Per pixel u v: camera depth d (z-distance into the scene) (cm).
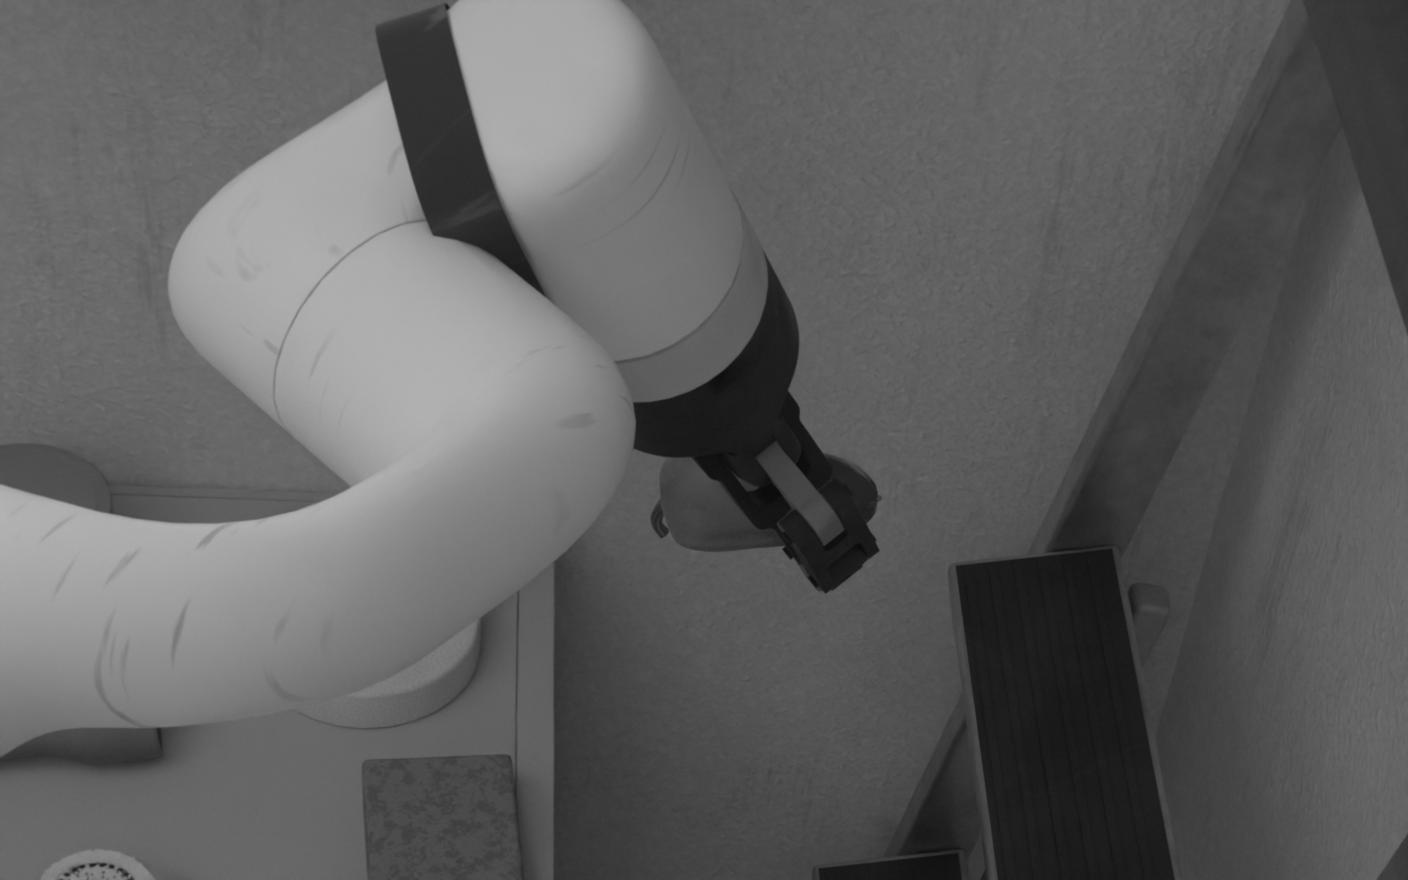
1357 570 125.7
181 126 126.7
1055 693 131.6
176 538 70.1
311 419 76.6
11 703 71.0
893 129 130.0
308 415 76.6
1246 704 143.5
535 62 76.8
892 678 157.3
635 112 76.7
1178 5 126.4
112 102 125.5
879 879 153.1
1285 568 137.0
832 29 125.8
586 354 75.7
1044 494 147.9
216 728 131.9
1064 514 136.7
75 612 70.2
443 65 77.3
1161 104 130.3
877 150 130.8
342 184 77.2
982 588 136.5
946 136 130.6
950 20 126.0
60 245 131.0
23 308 133.5
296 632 71.9
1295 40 117.6
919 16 125.7
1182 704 156.6
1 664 70.2
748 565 149.9
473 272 76.2
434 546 72.9
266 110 126.5
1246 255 125.7
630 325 83.5
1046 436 144.9
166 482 142.3
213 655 71.5
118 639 70.7
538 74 76.7
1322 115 120.4
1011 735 130.0
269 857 127.1
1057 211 134.3
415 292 75.3
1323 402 131.4
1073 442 145.4
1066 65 128.2
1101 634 133.7
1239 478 145.8
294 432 78.0
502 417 73.2
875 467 145.5
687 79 127.1
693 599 151.5
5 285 132.4
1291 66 118.4
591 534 147.3
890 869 153.5
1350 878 125.6
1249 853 142.2
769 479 93.8
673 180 79.6
